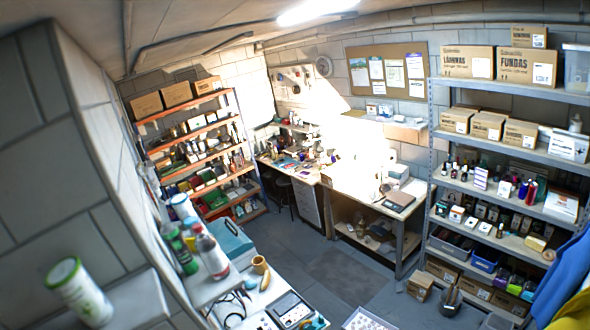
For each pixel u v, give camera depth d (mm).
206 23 1021
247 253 1612
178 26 891
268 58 3560
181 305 650
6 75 286
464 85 1286
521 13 988
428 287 1933
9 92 298
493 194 1414
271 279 1529
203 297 740
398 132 2344
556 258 855
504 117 1296
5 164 319
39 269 391
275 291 1438
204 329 712
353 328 1979
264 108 3847
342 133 3011
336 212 3030
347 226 2904
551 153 1024
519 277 1443
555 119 1164
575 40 882
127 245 523
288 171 3225
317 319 1200
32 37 299
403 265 2494
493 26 1260
